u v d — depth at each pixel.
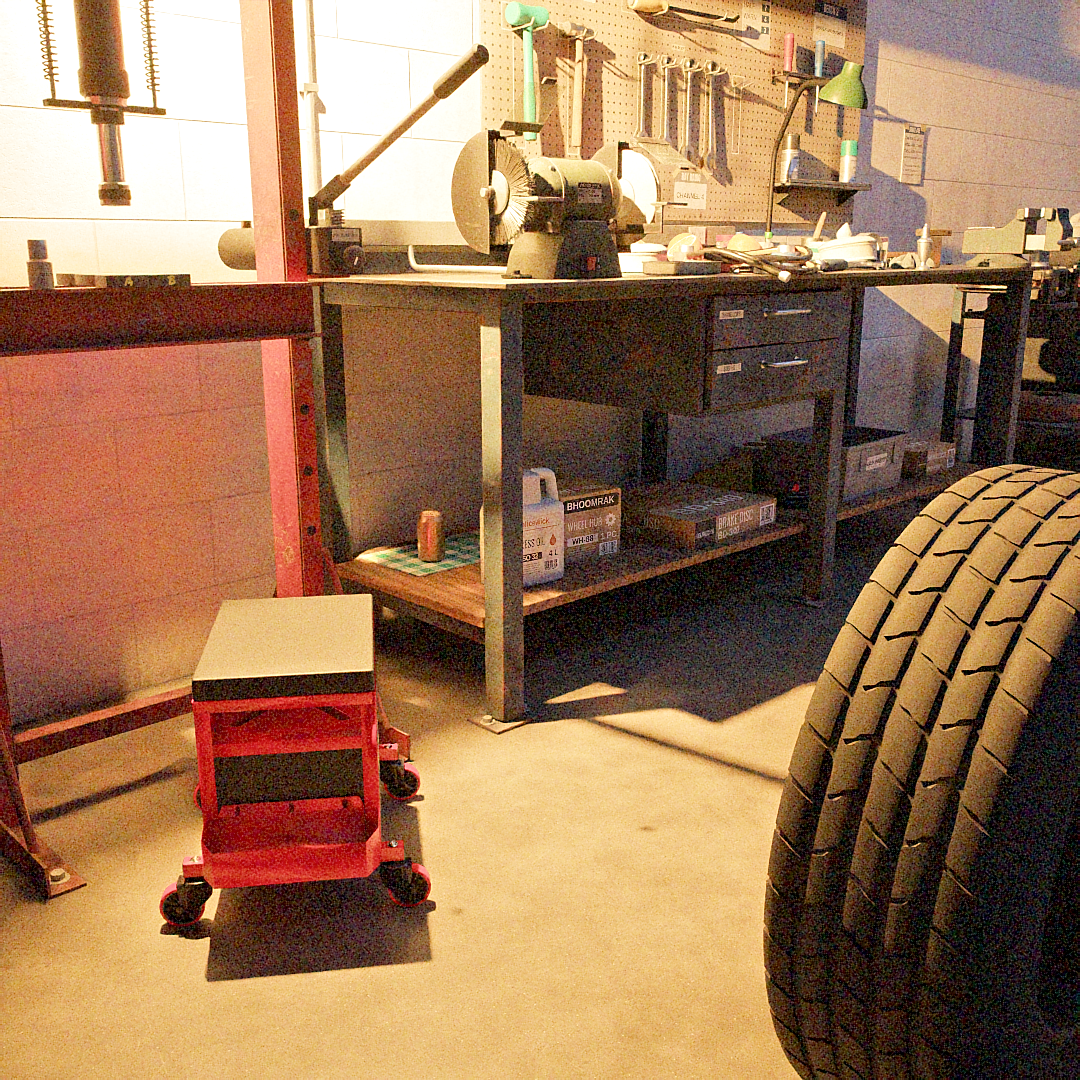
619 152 2.420
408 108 2.724
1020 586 0.975
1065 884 1.047
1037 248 3.439
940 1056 0.928
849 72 3.225
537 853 1.841
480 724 2.321
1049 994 1.218
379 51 2.639
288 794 1.615
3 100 2.102
